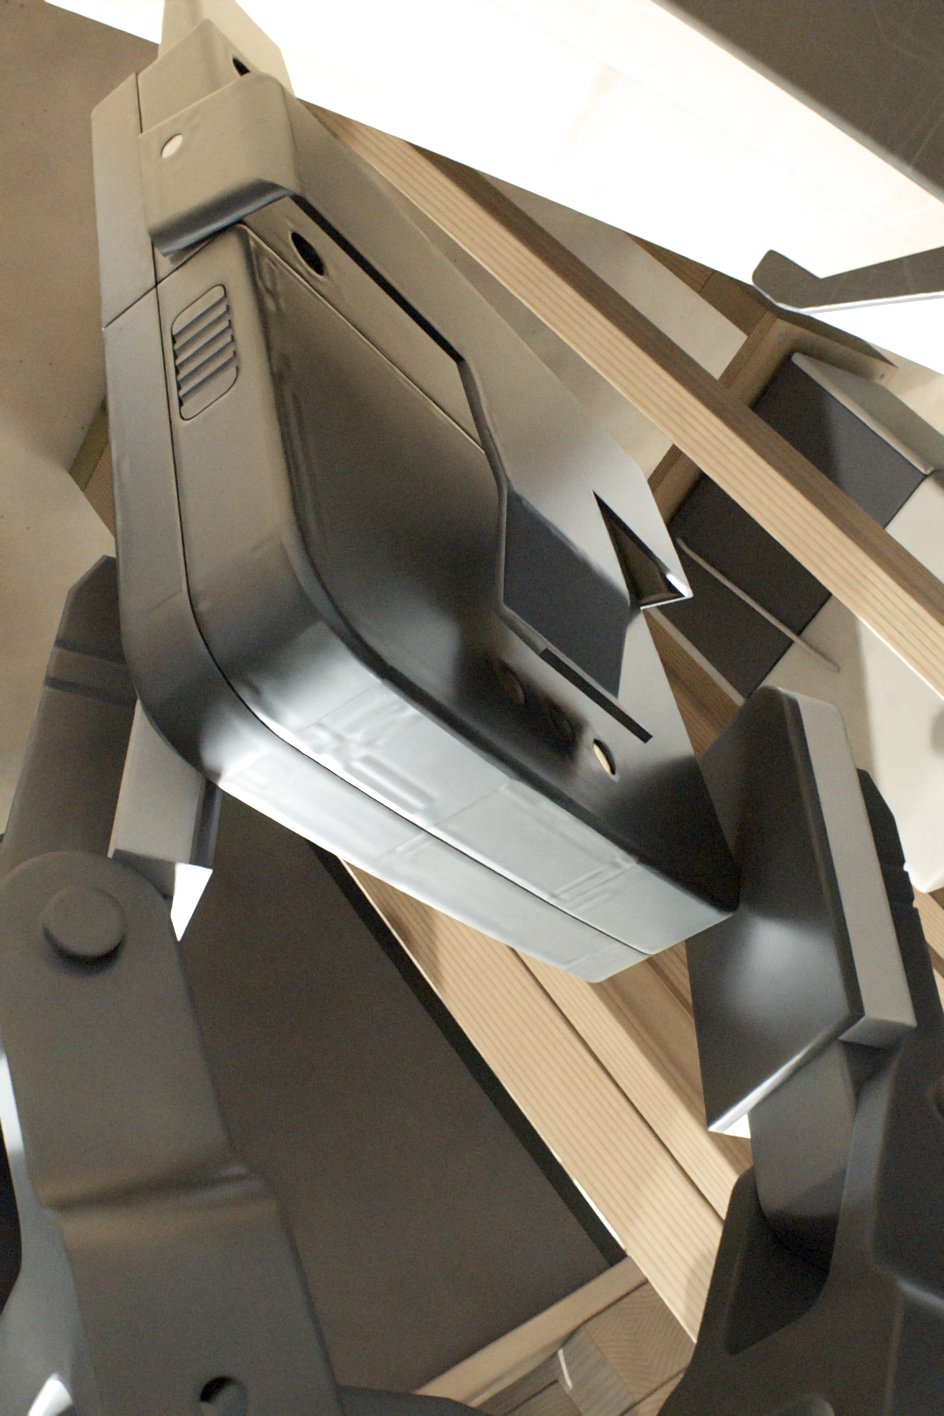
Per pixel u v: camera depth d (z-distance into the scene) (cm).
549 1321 133.8
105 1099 8.1
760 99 29.0
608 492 13.9
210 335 10.2
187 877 9.6
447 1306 140.0
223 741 9.1
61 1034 8.3
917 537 154.6
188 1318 7.0
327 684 8.8
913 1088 10.6
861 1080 11.1
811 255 34.3
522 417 12.5
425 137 24.7
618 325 107.3
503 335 13.6
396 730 9.3
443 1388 125.8
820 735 13.0
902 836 156.3
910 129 19.0
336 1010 161.6
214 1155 8.1
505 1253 146.3
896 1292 8.8
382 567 9.6
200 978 158.9
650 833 11.5
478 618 10.7
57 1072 8.1
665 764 12.9
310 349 10.6
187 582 9.1
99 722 10.5
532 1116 113.8
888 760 157.3
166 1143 8.1
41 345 140.4
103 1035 8.4
